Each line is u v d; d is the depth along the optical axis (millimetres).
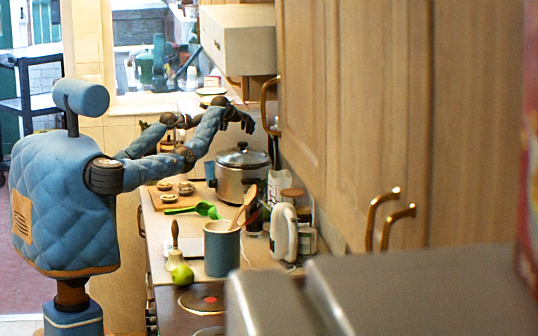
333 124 1607
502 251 674
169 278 2937
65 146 3057
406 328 568
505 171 859
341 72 1553
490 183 901
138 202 4510
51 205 3014
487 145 904
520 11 790
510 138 841
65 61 4539
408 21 1140
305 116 1853
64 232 3036
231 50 2144
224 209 3555
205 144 3190
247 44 2138
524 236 609
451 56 993
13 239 3317
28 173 3084
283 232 2961
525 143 606
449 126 1018
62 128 7822
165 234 3334
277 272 689
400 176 1223
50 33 12035
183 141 4038
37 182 3040
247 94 2735
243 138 3869
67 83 3161
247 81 2724
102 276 4623
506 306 580
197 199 3640
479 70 911
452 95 1001
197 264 3033
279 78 2100
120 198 4508
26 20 7921
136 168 2989
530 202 594
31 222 3099
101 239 3088
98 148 3050
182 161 3117
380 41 1279
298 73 1894
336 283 649
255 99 2736
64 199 3011
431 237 1115
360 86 1410
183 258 3008
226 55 2148
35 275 5543
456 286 622
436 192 1078
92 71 4345
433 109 1089
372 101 1347
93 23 4283
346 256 697
